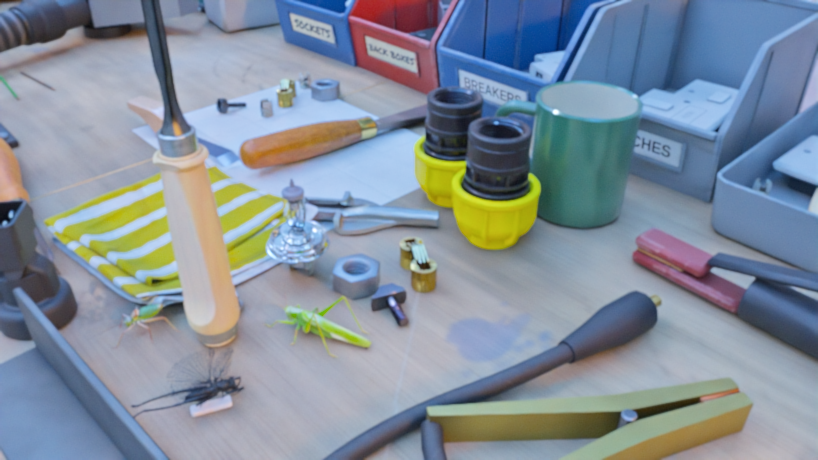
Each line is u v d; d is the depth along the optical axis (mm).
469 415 345
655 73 743
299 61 875
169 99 335
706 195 566
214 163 629
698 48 745
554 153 508
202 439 358
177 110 341
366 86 799
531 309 450
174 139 340
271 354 413
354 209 544
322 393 386
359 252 507
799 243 476
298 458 348
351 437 359
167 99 335
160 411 374
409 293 465
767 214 485
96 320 439
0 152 579
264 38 961
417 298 460
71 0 906
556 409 348
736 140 562
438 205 565
